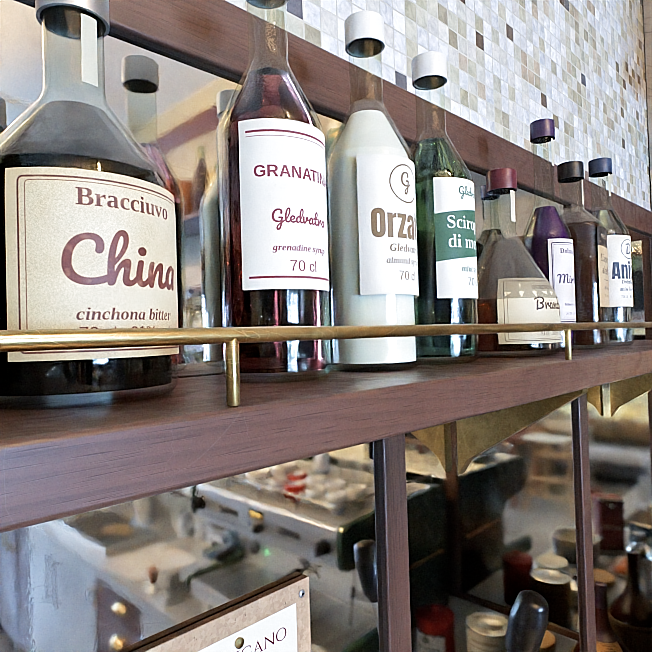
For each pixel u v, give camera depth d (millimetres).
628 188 1280
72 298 233
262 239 334
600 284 706
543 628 562
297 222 338
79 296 234
